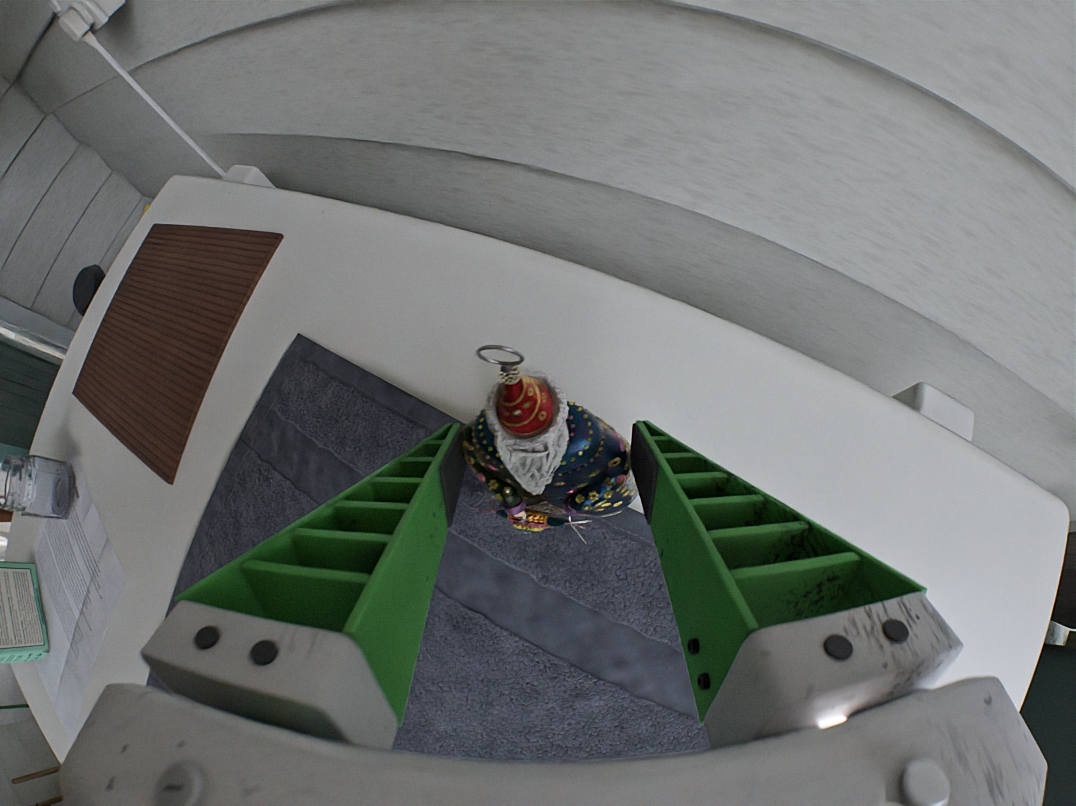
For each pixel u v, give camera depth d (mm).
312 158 443
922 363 280
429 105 286
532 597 166
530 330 204
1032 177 108
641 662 152
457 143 315
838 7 104
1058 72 58
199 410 226
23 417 501
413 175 405
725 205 255
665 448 116
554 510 162
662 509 97
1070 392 171
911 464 157
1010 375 221
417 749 152
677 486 89
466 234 229
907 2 84
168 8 213
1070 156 78
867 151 166
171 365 236
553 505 144
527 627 163
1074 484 234
